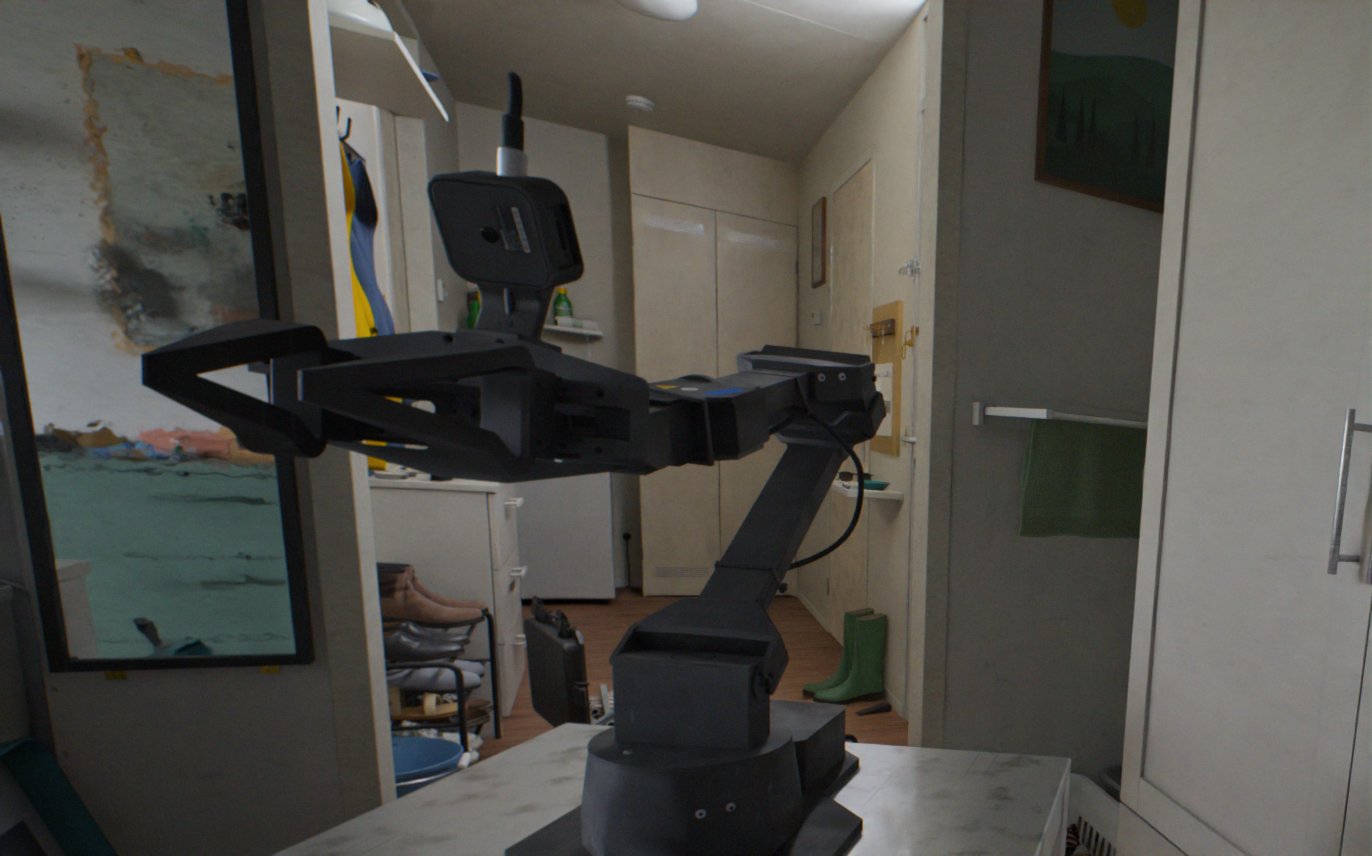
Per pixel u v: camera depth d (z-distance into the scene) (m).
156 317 1.347
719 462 5.155
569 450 0.401
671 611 0.649
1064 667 2.314
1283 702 1.292
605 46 3.598
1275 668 1.305
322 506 1.496
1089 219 2.106
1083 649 2.333
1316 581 1.222
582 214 4.863
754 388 0.600
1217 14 1.382
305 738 1.551
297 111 1.390
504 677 2.879
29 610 1.402
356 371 0.322
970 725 2.207
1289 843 1.289
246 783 1.522
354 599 1.542
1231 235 1.368
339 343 0.409
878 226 3.589
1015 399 2.093
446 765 2.075
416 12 3.447
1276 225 1.274
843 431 0.814
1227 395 1.389
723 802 0.602
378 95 2.339
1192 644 1.496
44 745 1.337
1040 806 0.784
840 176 4.159
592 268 4.934
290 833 1.566
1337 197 1.165
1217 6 1.382
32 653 1.412
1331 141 1.172
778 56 3.524
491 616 2.788
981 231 1.981
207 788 1.497
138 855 1.470
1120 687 2.417
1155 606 1.591
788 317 5.191
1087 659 2.345
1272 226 1.282
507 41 3.649
